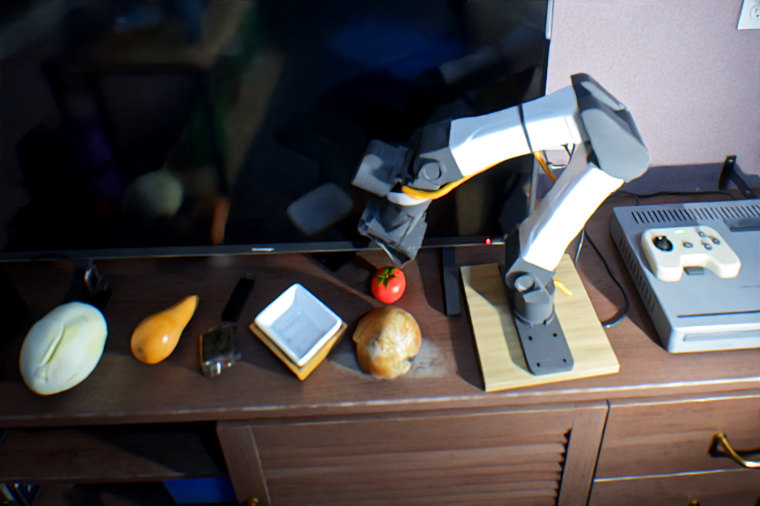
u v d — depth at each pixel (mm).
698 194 1091
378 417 727
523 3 733
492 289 871
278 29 731
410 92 780
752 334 763
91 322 750
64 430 867
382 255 958
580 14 996
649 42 1026
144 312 851
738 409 754
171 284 901
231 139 799
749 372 750
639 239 909
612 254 952
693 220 947
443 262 912
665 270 819
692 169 1158
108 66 742
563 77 1048
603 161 651
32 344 708
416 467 780
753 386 747
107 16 713
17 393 732
